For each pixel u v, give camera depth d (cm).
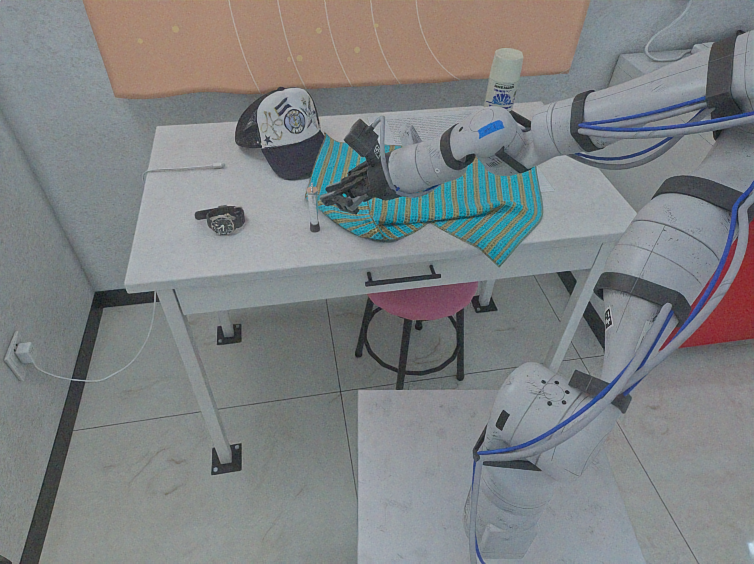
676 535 138.7
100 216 162.9
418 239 103.3
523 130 78.8
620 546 75.2
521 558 73.6
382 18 130.3
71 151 147.3
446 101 156.6
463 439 85.9
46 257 150.8
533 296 197.3
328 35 130.8
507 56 115.5
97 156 149.5
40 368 140.8
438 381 169.7
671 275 52.2
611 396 47.4
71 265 166.5
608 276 55.4
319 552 133.2
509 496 61.2
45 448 139.3
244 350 176.5
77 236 166.4
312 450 152.1
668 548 136.5
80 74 134.1
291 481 145.6
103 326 182.4
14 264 133.7
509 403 54.1
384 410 89.2
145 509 139.8
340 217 105.1
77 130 143.5
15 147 141.2
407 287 111.1
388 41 134.4
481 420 88.4
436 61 139.8
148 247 99.8
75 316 165.3
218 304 104.7
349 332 183.0
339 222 104.6
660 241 53.0
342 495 143.2
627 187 158.4
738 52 55.1
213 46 128.5
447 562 73.0
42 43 128.0
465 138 74.8
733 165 57.0
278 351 176.5
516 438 54.2
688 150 133.7
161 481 145.0
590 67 157.6
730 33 158.5
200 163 120.1
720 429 160.6
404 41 135.2
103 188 156.6
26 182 144.6
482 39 138.5
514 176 118.9
